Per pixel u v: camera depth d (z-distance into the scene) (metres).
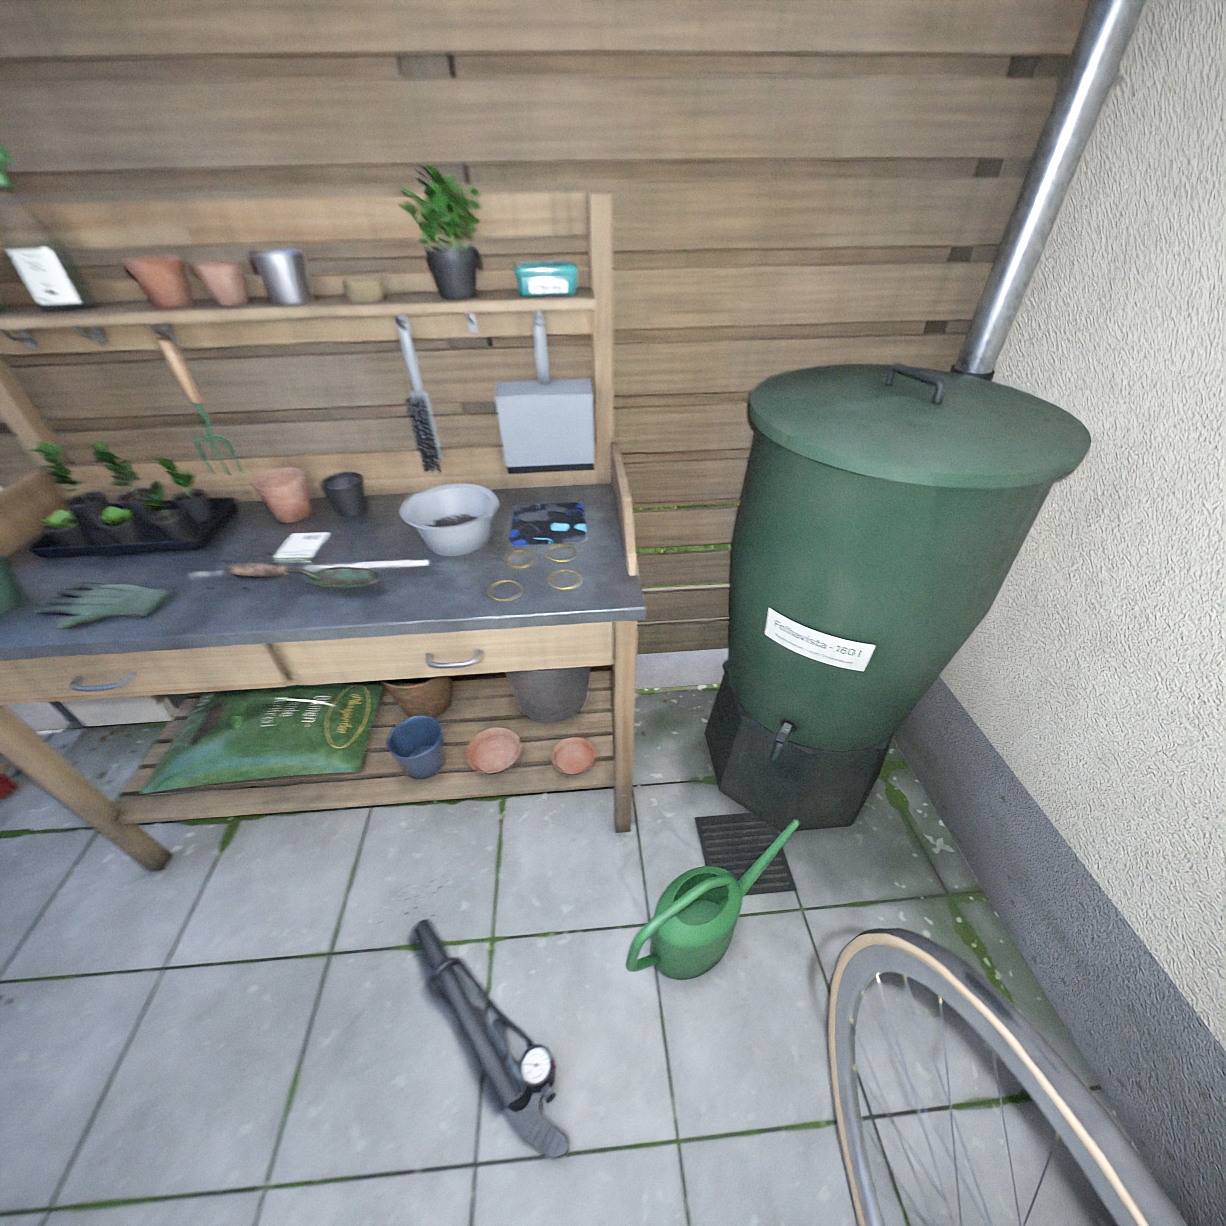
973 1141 1.041
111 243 1.007
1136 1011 1.017
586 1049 1.162
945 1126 1.058
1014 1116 1.067
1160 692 0.944
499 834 1.545
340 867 1.476
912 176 1.173
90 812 1.275
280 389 1.242
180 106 0.931
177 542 1.131
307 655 0.995
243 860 1.493
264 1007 1.226
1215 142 0.810
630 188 1.059
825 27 0.936
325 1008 1.223
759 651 1.237
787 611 1.092
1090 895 1.101
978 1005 0.501
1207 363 0.842
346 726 1.484
